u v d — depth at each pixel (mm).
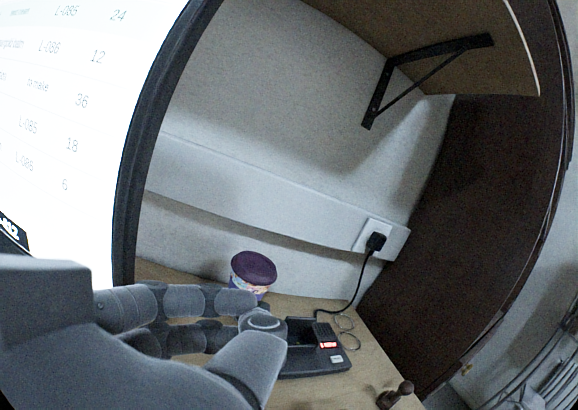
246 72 312
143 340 78
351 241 431
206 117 318
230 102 322
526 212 221
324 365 262
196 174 305
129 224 118
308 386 230
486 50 170
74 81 70
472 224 335
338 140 396
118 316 63
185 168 298
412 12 200
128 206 111
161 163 284
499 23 110
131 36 76
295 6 289
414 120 433
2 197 56
